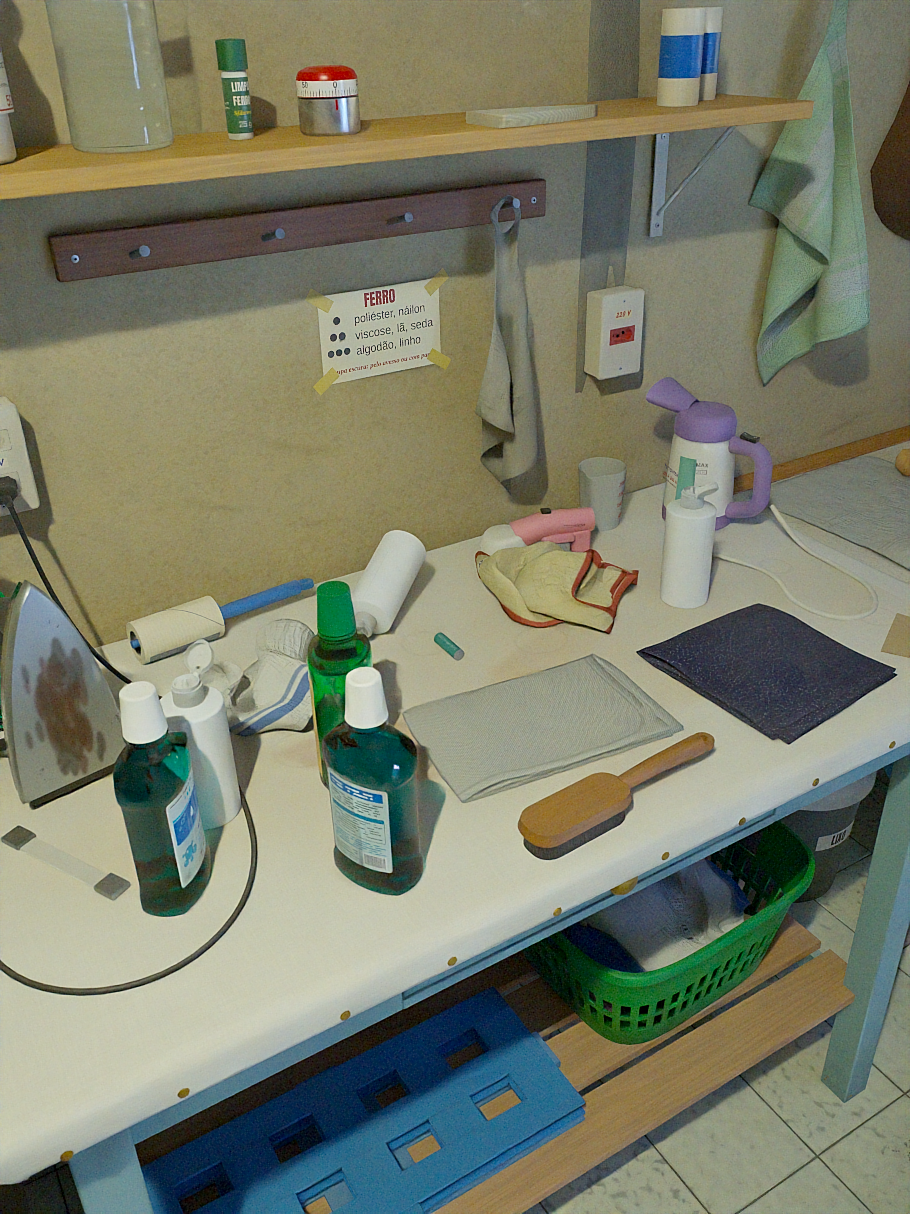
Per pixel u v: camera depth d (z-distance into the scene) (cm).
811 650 123.5
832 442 190.4
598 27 131.6
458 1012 150.6
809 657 122.1
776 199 155.7
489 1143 133.2
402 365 137.3
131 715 82.8
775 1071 170.9
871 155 165.9
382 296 131.6
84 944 88.0
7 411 110.5
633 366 152.8
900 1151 158.6
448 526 152.8
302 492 137.9
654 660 122.4
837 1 143.6
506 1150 132.8
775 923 151.6
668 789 103.5
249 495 134.0
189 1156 132.7
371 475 142.3
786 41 148.1
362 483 142.1
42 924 90.0
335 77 103.8
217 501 132.0
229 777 98.8
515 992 158.0
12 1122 74.1
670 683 119.4
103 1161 85.1
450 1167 130.6
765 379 173.4
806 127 148.1
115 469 123.4
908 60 161.4
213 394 125.9
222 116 113.3
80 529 124.2
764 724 110.8
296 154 99.0
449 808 101.8
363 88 120.0
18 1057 78.6
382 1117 136.7
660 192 146.6
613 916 149.4
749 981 158.7
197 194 115.3
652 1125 139.3
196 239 115.3
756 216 158.7
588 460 161.5
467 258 136.2
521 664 123.5
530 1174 133.4
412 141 104.4
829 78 145.6
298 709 111.3
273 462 133.8
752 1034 150.6
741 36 143.9
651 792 103.1
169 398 123.3
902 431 196.9
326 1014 84.1
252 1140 134.3
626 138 140.5
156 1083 77.6
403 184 127.4
